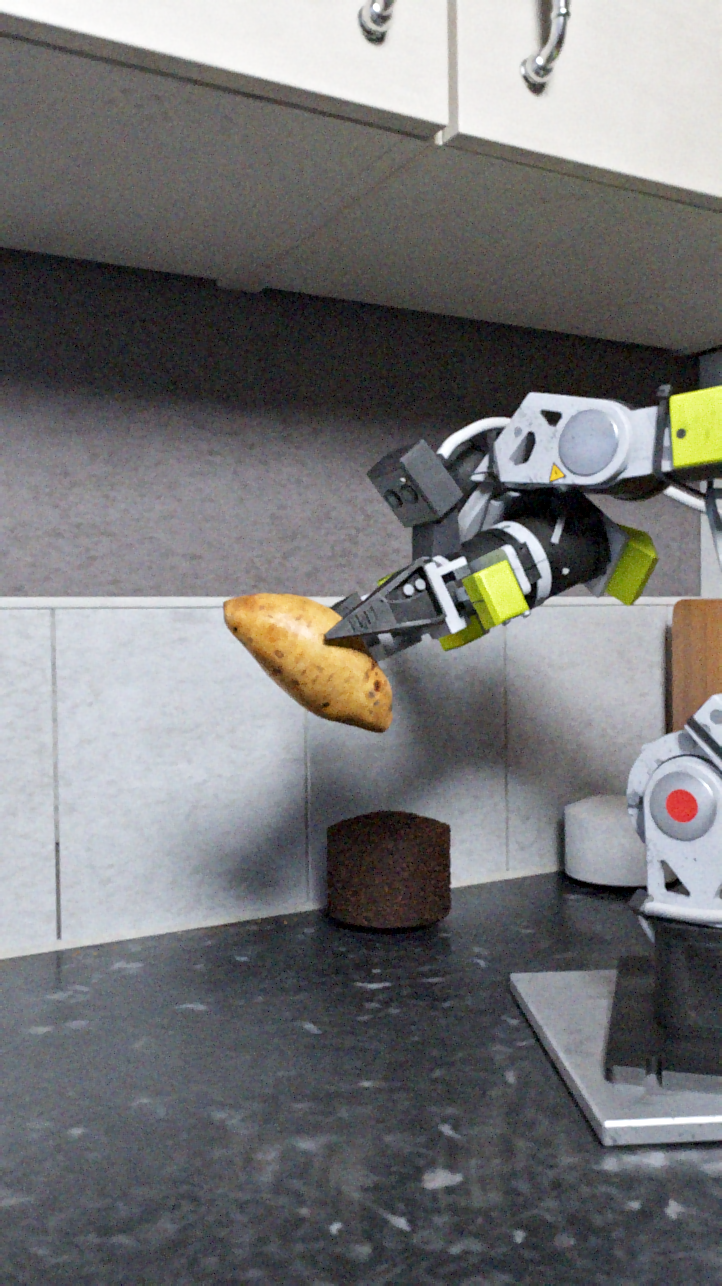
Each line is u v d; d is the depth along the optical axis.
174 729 0.838
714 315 0.956
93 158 0.618
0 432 0.779
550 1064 0.577
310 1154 0.483
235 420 0.868
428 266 0.814
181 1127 0.511
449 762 0.964
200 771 0.849
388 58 0.566
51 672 0.792
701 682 0.998
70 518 0.804
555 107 0.620
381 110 0.566
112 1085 0.558
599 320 0.967
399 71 0.569
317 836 0.900
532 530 0.636
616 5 0.642
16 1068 0.581
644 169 0.654
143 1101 0.539
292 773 0.888
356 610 0.555
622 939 0.800
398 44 0.569
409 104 0.573
